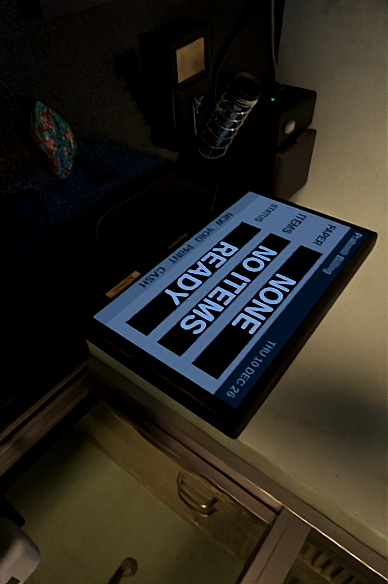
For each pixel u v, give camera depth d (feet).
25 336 1.835
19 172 1.461
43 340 1.943
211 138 1.991
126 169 1.902
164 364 1.491
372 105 2.411
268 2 2.234
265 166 2.437
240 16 2.091
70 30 1.387
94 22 1.446
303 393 1.947
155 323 1.631
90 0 1.331
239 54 2.225
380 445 1.759
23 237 1.549
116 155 1.812
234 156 2.533
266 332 1.592
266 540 1.634
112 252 2.009
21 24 1.252
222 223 2.121
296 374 2.025
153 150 1.997
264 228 2.084
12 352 1.812
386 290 2.442
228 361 1.494
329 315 2.304
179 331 1.600
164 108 1.884
